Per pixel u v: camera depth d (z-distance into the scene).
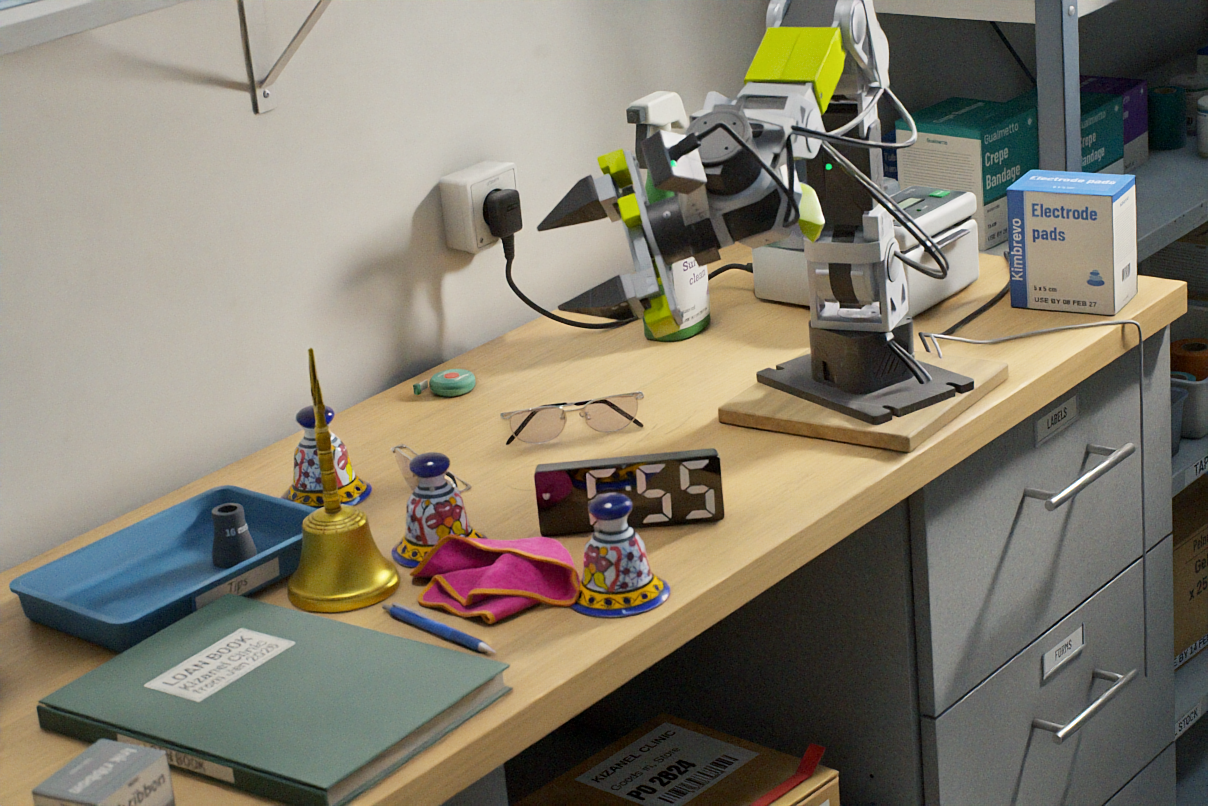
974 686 2.498
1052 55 2.813
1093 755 2.730
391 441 2.455
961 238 2.687
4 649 2.088
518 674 1.960
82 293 2.284
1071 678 2.661
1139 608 2.763
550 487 2.187
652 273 2.087
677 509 2.197
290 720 1.874
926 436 2.329
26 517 2.273
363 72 2.521
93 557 2.186
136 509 2.350
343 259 2.539
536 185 2.756
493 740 1.886
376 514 2.287
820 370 2.420
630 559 2.043
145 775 1.767
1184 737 3.578
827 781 2.362
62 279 2.263
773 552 2.143
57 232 2.251
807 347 2.599
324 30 2.470
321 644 1.991
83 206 2.269
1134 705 2.791
